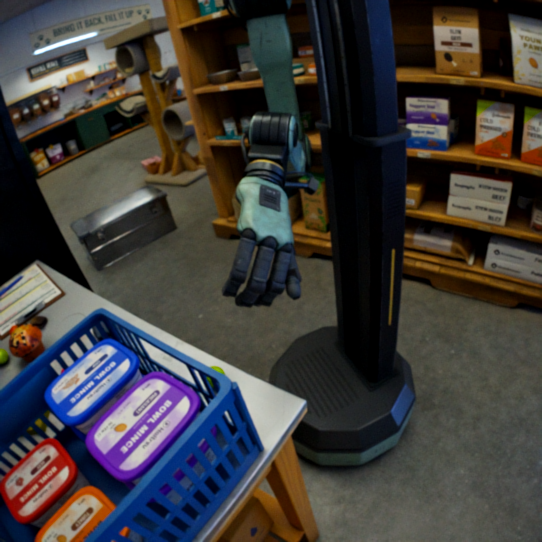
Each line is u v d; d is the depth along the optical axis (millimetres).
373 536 1010
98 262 2730
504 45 1250
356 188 839
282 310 2022
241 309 2091
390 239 872
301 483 708
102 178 4986
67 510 367
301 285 2172
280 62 674
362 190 820
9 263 1210
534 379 1328
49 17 5551
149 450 364
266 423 524
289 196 2479
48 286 964
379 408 1152
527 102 1411
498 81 1186
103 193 4379
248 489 457
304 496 756
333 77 746
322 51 730
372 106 687
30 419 472
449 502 1036
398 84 1786
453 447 1204
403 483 1144
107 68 7021
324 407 1198
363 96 681
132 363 475
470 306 1769
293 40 1960
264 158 524
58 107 6278
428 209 1791
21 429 459
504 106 1279
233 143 2226
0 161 1086
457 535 924
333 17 641
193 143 5514
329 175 947
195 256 2665
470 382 1415
